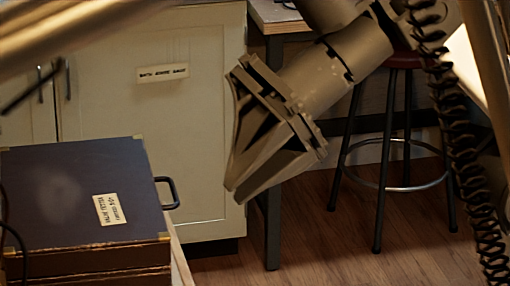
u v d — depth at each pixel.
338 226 3.773
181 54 3.216
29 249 1.639
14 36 0.316
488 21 0.352
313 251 3.640
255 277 3.510
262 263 3.579
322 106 1.118
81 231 1.684
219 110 3.315
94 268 1.668
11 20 0.320
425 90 4.100
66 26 0.316
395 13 1.106
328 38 1.119
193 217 3.441
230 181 1.086
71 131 3.232
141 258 1.677
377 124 4.038
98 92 3.205
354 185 4.013
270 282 3.487
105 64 3.176
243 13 3.206
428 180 4.044
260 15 3.214
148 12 0.320
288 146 1.119
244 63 1.129
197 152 3.354
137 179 1.822
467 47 1.148
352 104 3.672
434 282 3.484
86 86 3.190
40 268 1.651
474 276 3.511
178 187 3.388
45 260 1.647
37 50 0.314
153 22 3.154
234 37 3.229
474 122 3.981
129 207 1.746
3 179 1.820
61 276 1.665
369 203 3.904
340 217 3.823
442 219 3.811
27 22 0.329
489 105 0.370
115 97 3.224
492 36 0.355
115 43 3.157
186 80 3.252
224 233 3.486
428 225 3.777
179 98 3.270
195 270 3.543
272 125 1.098
